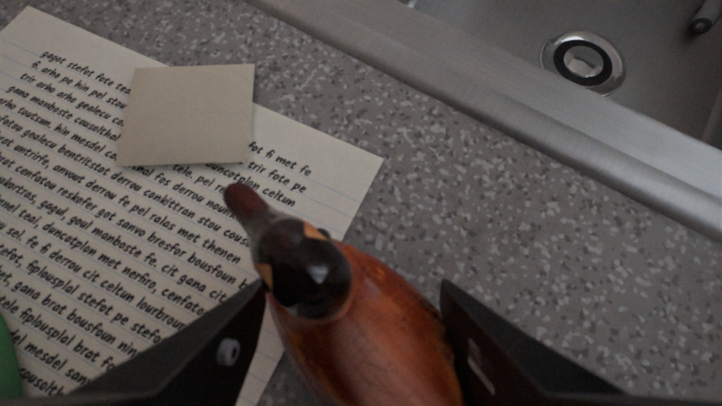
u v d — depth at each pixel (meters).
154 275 0.148
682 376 0.135
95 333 0.140
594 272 0.148
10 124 0.172
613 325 0.141
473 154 0.166
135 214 0.156
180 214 0.156
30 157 0.166
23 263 0.150
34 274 0.148
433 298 0.145
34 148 0.168
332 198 0.158
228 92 0.170
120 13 0.196
